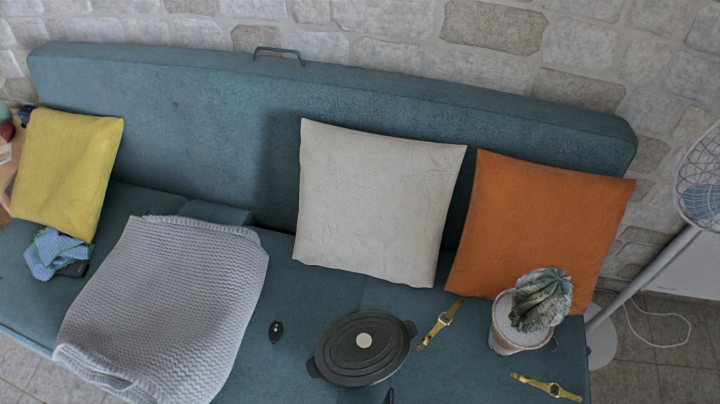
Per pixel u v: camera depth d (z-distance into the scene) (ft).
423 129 2.994
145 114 3.498
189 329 2.678
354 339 2.760
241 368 2.802
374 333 2.798
